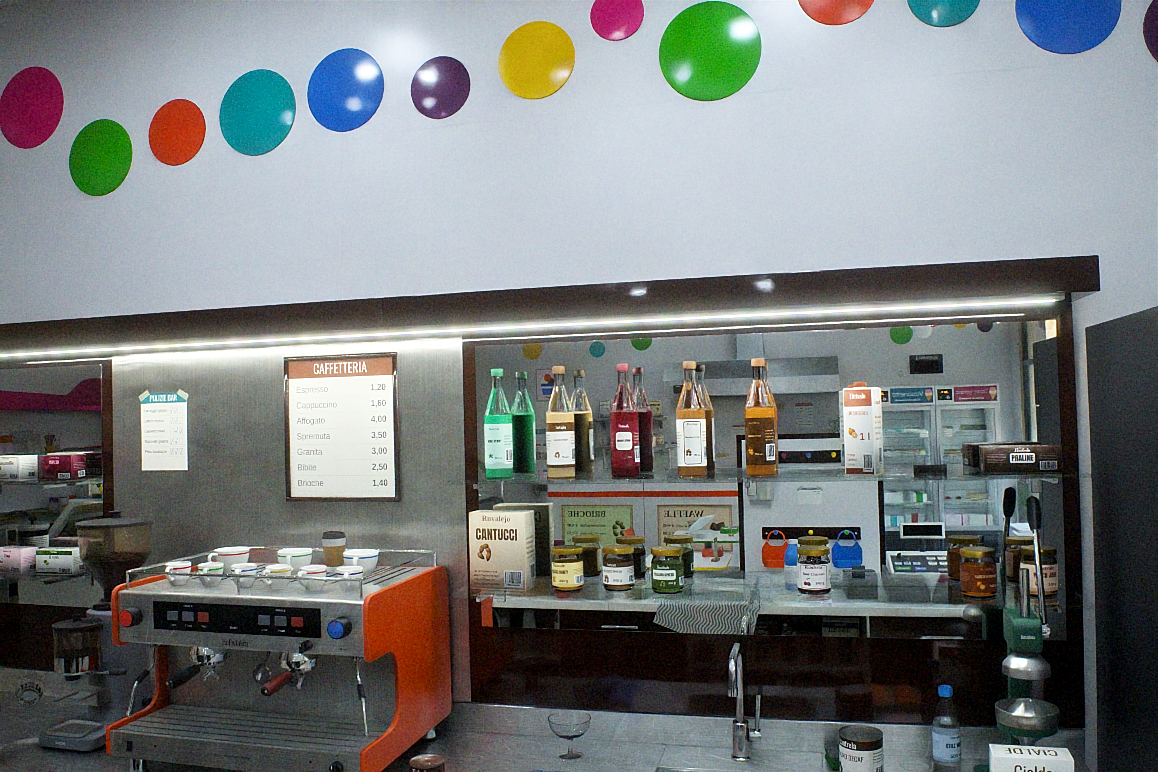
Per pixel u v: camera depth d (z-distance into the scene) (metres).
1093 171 2.168
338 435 2.620
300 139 2.707
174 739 2.130
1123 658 1.931
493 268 2.543
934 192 2.260
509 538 2.346
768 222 2.360
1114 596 1.988
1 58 3.012
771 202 2.360
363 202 2.649
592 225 2.477
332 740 2.103
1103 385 2.032
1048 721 1.847
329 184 2.679
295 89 2.717
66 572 2.693
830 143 2.326
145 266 2.833
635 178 2.451
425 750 2.367
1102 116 2.166
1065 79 2.189
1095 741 2.130
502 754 2.329
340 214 2.667
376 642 2.084
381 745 2.084
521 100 2.537
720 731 2.335
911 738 2.218
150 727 2.206
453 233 2.576
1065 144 2.186
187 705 2.376
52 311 2.921
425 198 2.601
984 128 2.234
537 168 2.520
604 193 2.471
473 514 2.382
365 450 2.598
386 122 2.638
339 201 2.669
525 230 2.523
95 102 2.903
